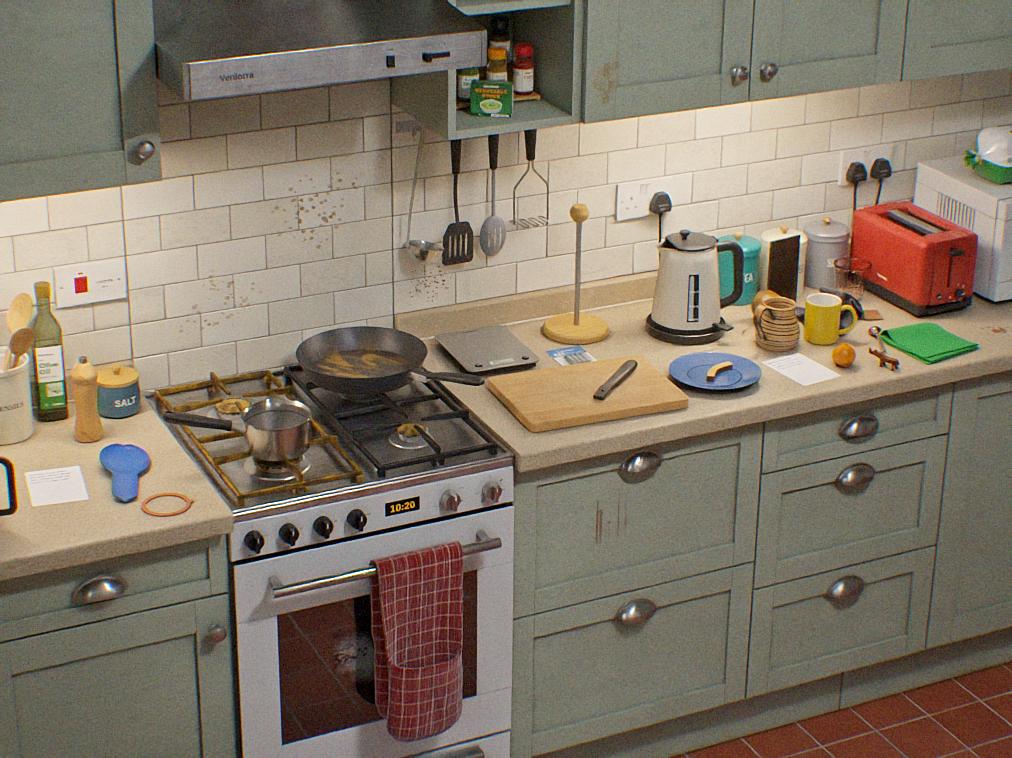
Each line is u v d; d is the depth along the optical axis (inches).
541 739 172.93
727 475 171.70
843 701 190.85
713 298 179.58
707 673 179.04
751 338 181.16
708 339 179.81
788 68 172.83
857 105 192.98
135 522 148.21
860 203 197.49
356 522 154.93
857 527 180.57
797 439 173.68
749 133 188.67
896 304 187.98
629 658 174.38
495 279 182.29
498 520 161.47
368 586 158.27
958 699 193.08
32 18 143.19
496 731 169.37
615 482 166.68
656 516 169.92
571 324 181.78
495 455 159.86
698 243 178.14
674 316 179.33
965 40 180.50
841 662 185.46
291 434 154.89
